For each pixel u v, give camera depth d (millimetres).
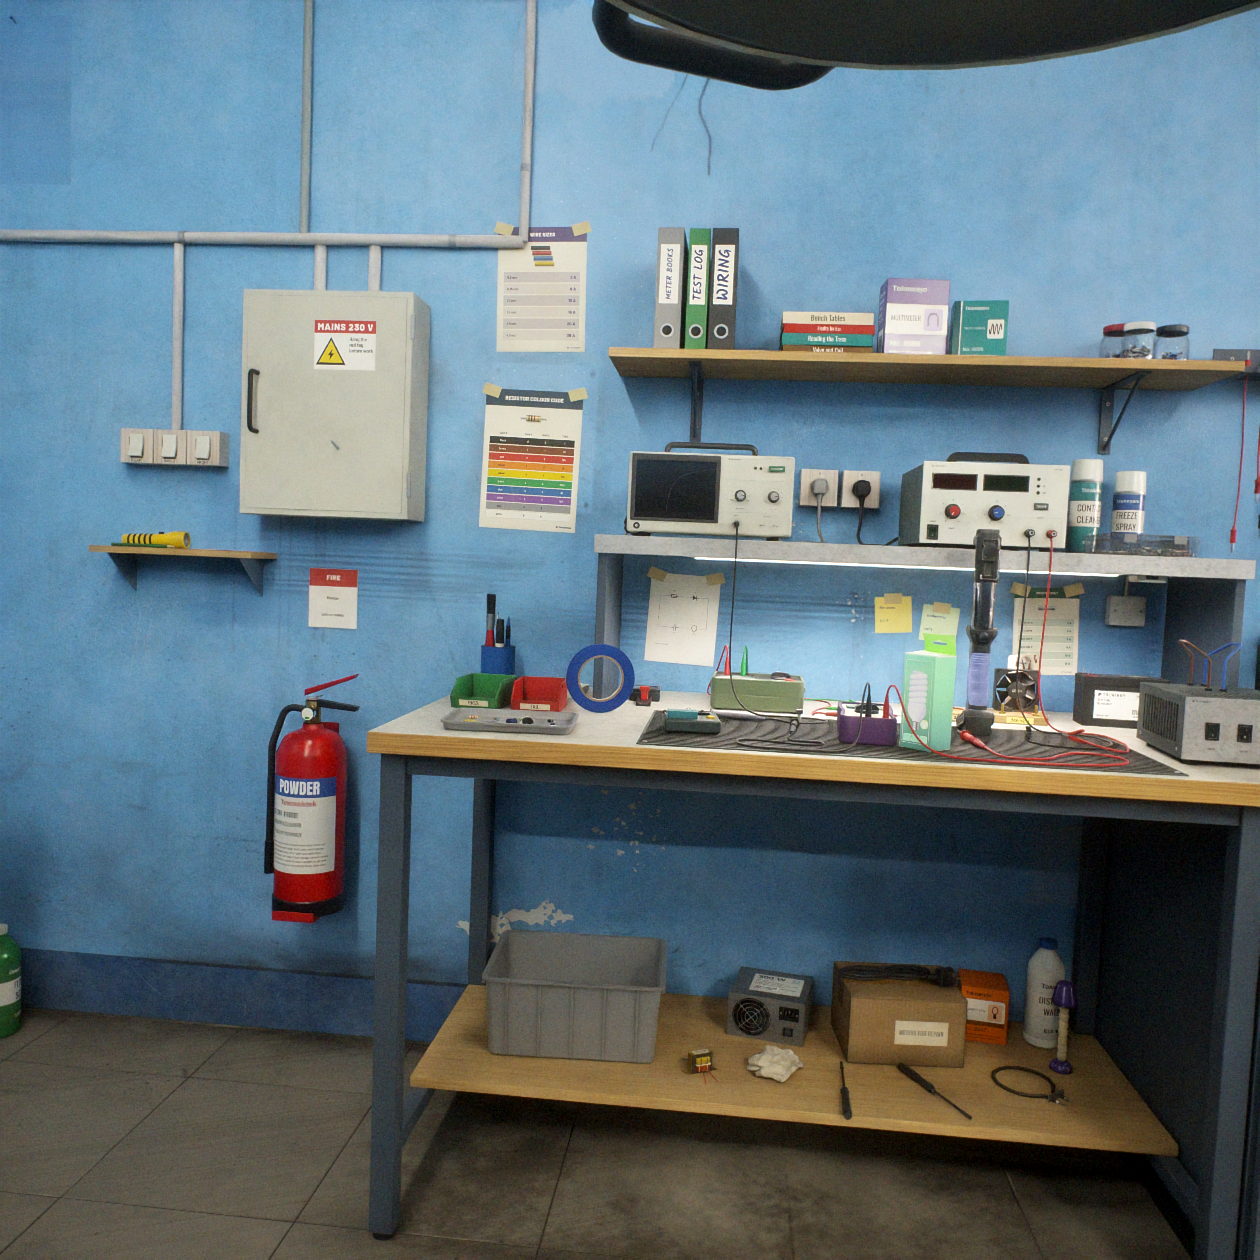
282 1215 1677
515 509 2203
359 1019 2308
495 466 2202
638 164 2137
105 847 2342
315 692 2272
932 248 2090
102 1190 1722
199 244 2237
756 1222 1710
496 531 2212
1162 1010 1789
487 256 2178
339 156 2196
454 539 2221
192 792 2314
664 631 2188
